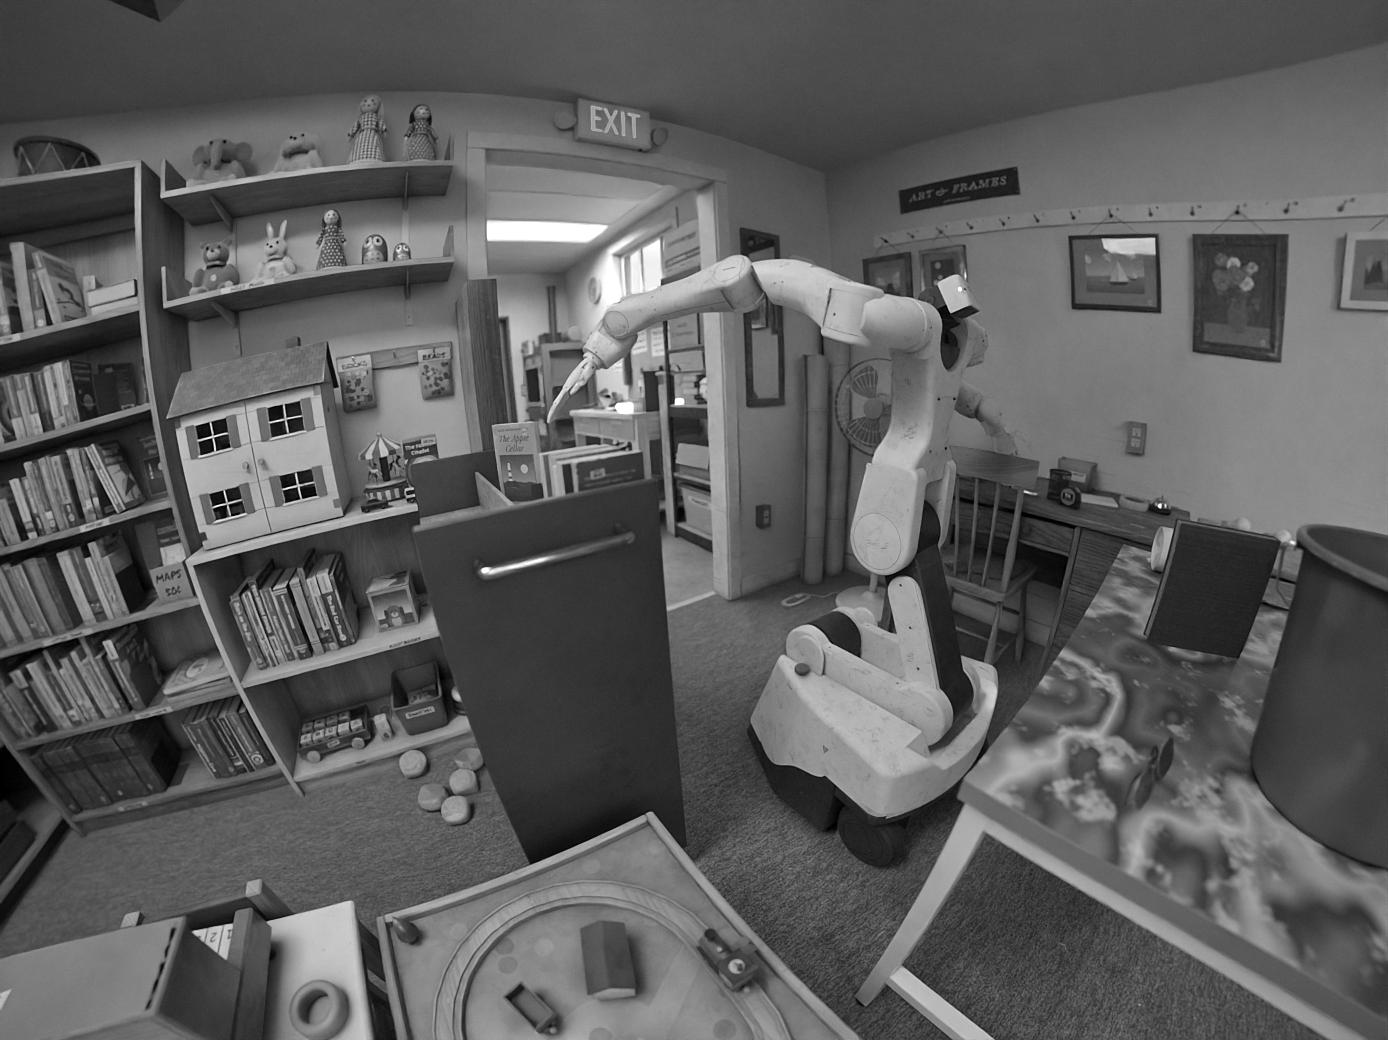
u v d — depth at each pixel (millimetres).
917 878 878
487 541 547
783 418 2317
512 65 1018
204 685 919
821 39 962
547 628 622
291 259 1004
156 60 428
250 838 865
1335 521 651
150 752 827
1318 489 690
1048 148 1143
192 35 424
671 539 3353
